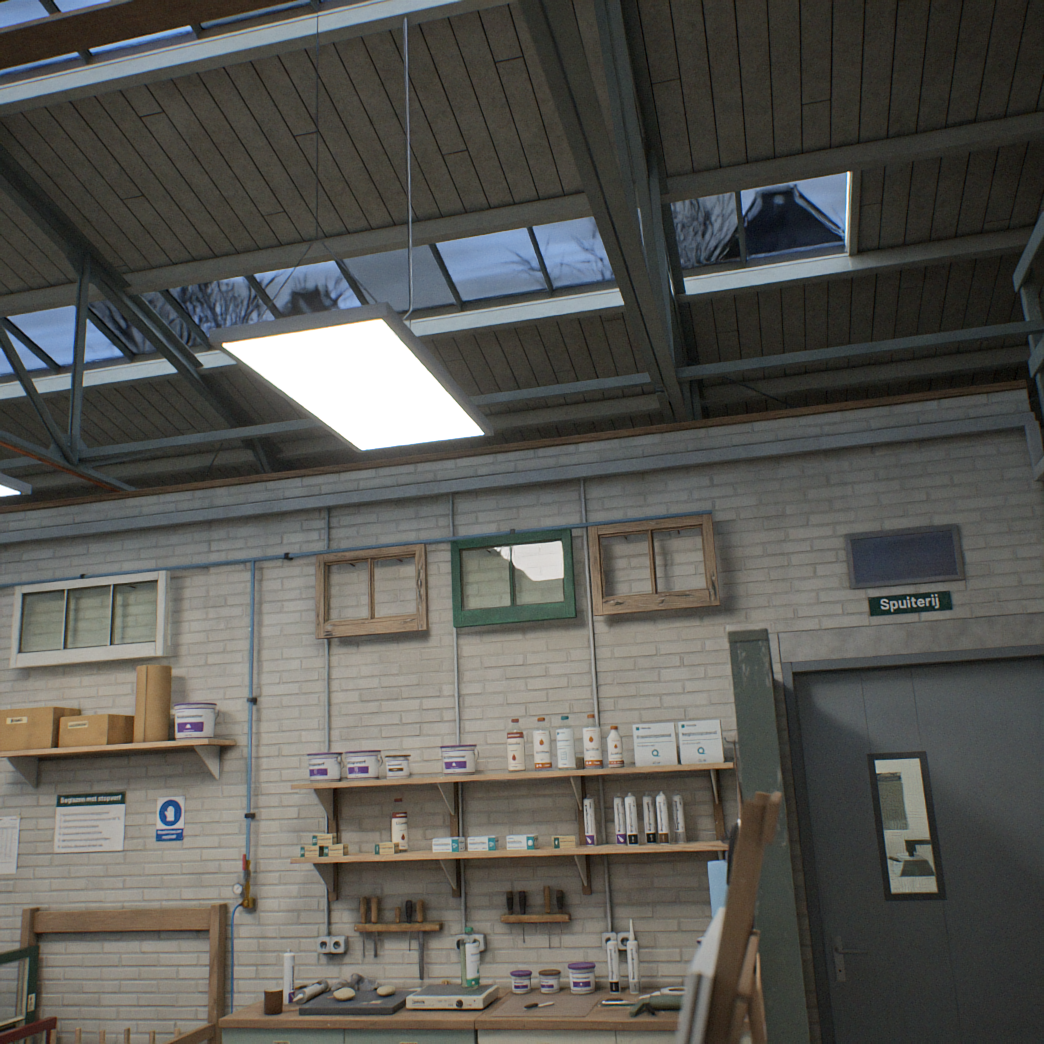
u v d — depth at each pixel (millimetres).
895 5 4718
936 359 7092
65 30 4726
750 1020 2690
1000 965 4424
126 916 5271
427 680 5221
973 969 4445
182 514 5729
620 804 4719
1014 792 4562
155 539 5795
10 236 6126
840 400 7605
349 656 5353
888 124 5333
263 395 7612
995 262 6254
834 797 4735
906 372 7105
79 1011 5267
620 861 4796
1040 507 4705
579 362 7208
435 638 5262
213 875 5260
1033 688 4639
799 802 4658
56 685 5732
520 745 4824
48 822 5551
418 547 5265
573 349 7074
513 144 5467
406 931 4957
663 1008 4159
